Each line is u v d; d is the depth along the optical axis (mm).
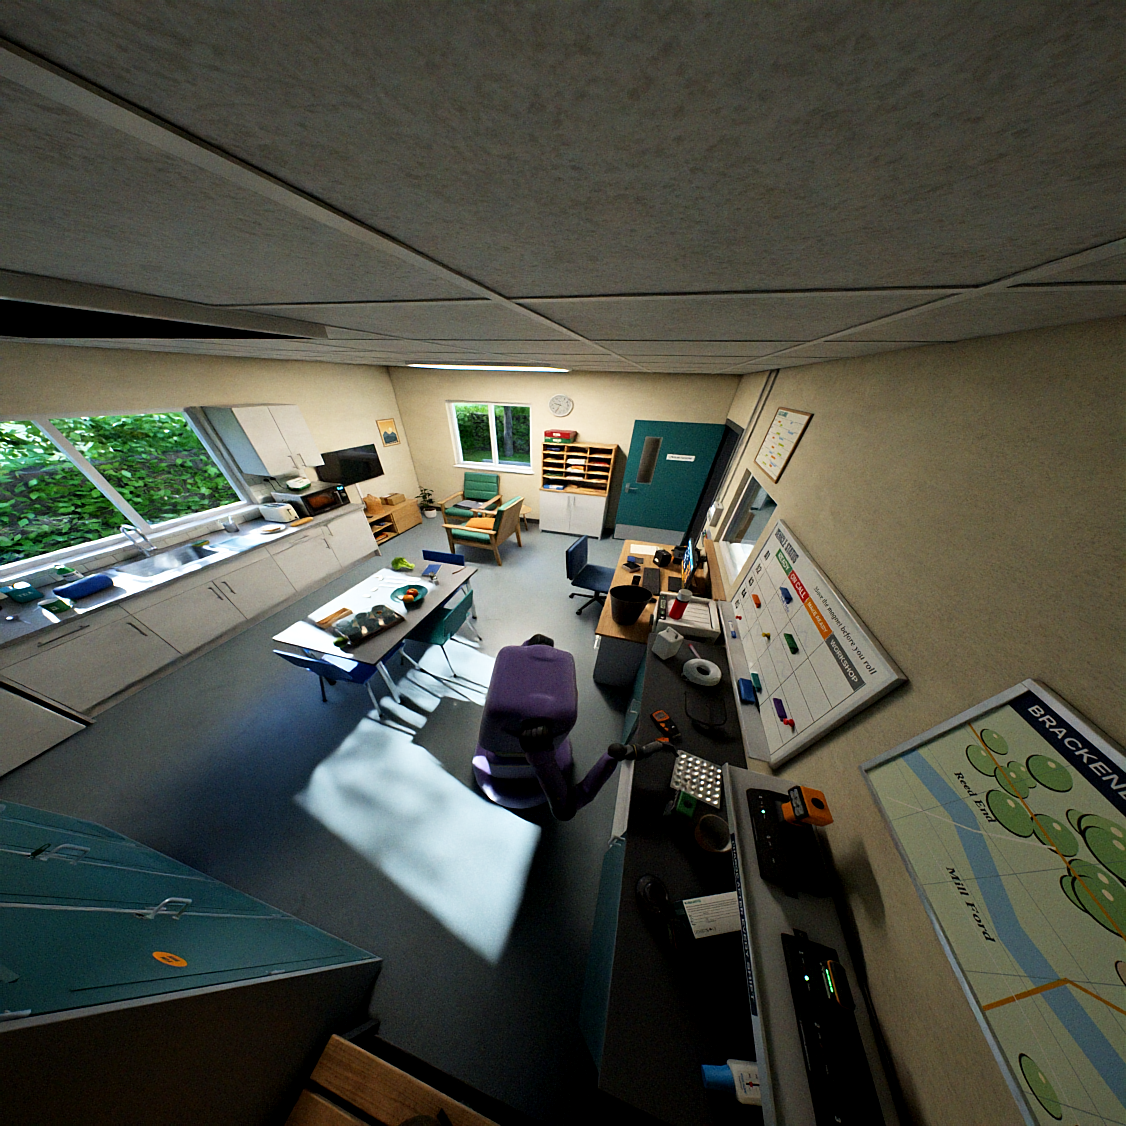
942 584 675
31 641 1819
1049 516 526
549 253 326
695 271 365
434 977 1262
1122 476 456
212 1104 650
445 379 4190
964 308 487
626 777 1845
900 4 107
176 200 246
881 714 740
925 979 534
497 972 1277
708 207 233
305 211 248
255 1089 756
